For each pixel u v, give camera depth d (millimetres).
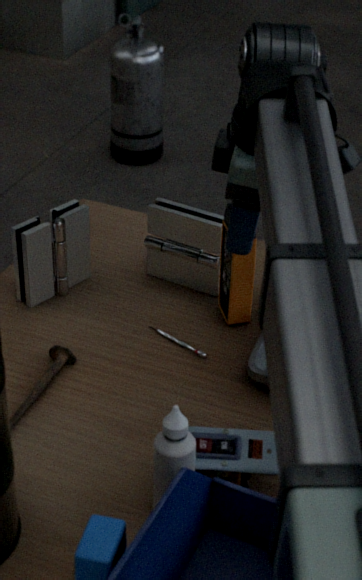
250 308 1125
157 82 3218
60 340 1105
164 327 1131
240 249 1059
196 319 1146
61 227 1128
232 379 1055
